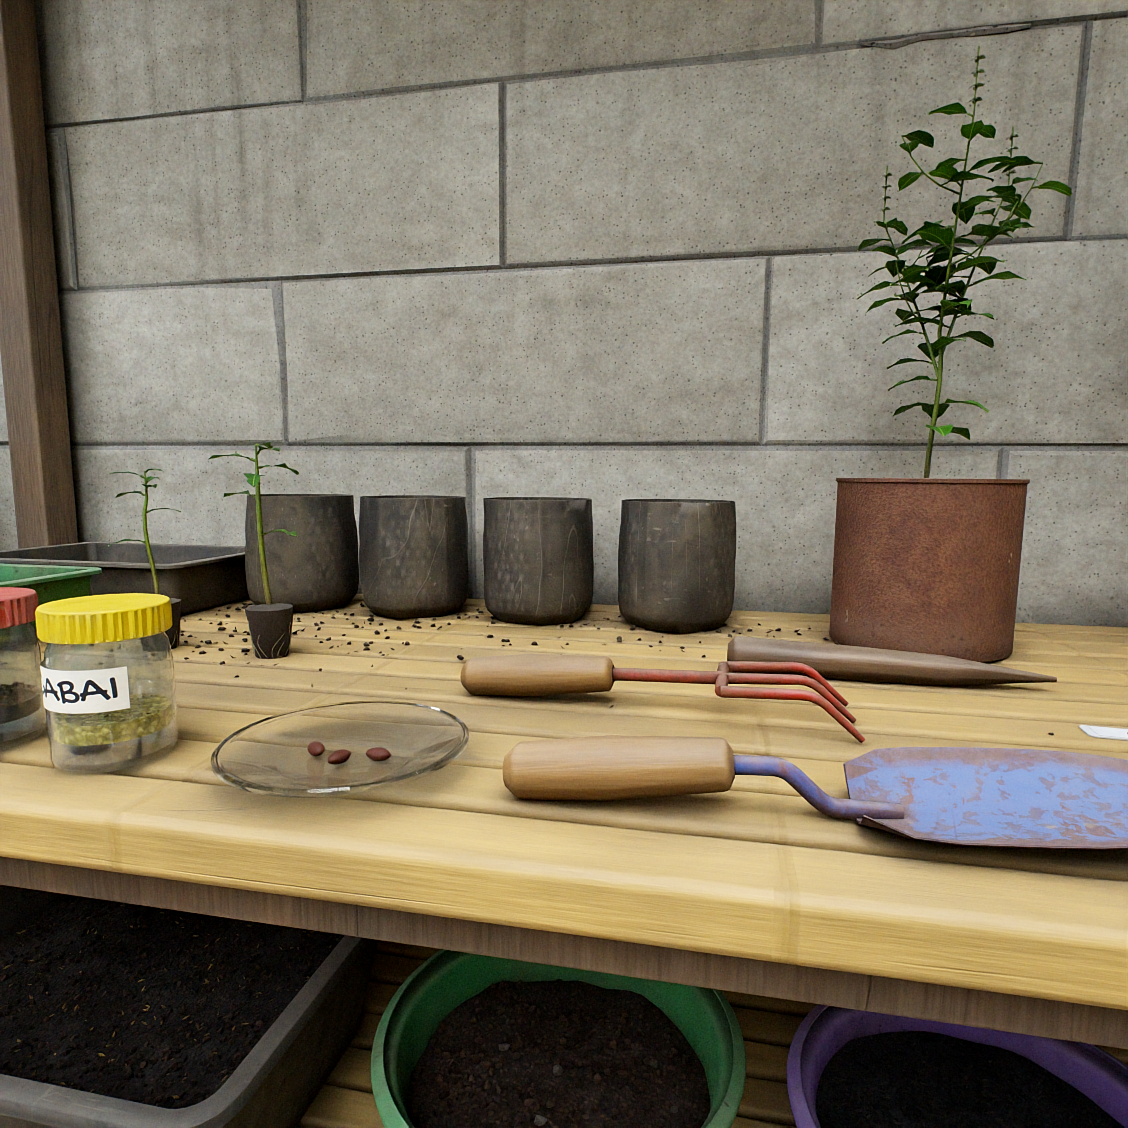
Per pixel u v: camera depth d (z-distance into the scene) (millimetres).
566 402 871
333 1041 734
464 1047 668
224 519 986
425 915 354
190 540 1000
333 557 803
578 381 865
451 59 848
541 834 311
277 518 776
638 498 868
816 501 828
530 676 483
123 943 774
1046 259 752
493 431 893
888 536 612
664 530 694
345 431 932
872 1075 617
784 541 841
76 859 330
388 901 300
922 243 655
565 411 872
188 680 544
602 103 819
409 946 953
